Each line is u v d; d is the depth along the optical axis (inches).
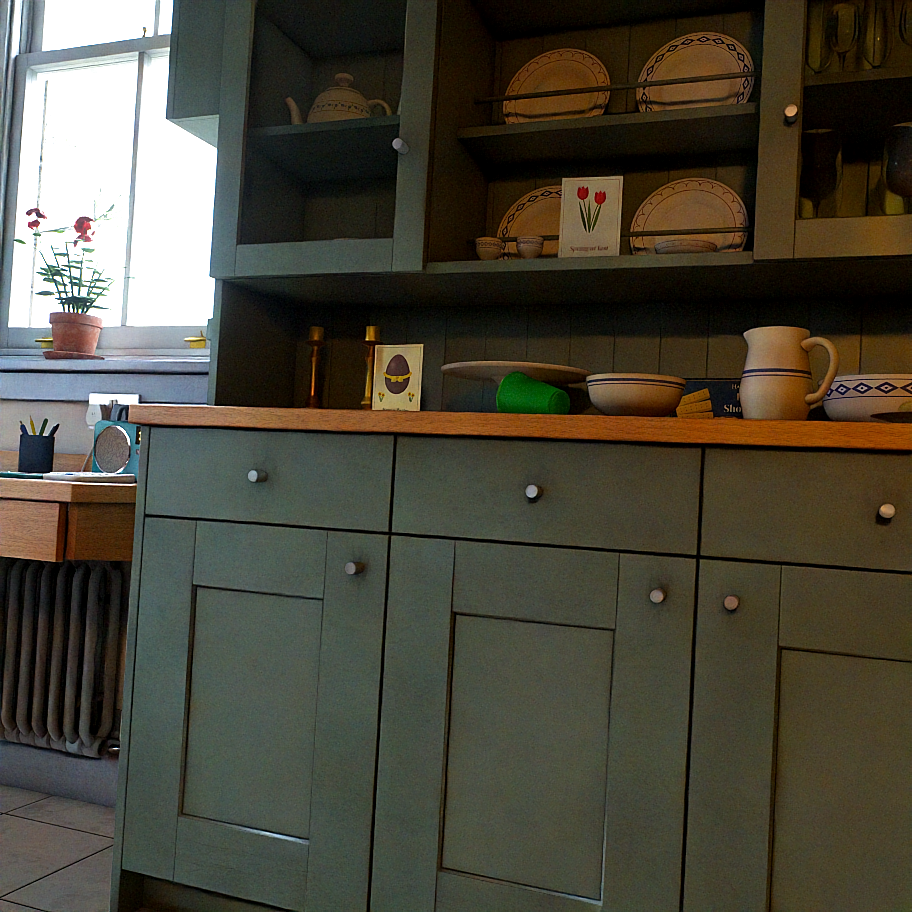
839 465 51.84
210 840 64.73
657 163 74.84
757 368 54.59
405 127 69.17
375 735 60.78
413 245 68.49
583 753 56.31
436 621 59.69
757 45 72.57
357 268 70.01
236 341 77.17
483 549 58.84
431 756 59.37
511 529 58.25
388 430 60.49
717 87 72.81
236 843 64.00
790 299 70.61
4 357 108.18
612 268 64.17
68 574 88.40
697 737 53.78
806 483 52.39
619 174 75.88
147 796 66.70
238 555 65.05
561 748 56.79
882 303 68.59
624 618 55.55
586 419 55.98
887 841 50.38
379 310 82.81
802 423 51.74
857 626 51.14
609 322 75.58
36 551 70.24
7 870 74.65
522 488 58.13
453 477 59.76
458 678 59.30
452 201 72.68
